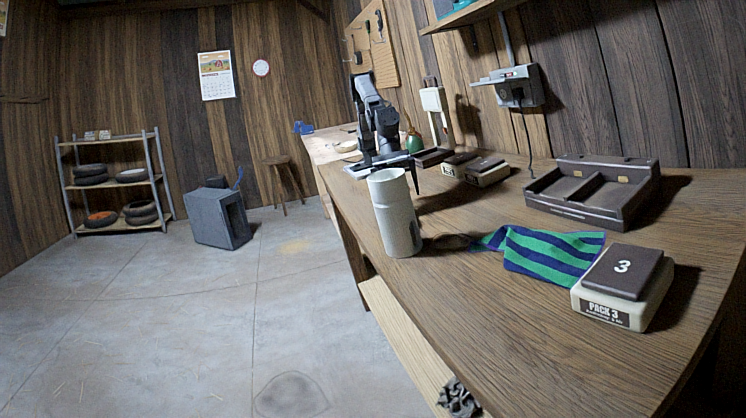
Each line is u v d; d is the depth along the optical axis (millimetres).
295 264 1640
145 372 497
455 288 375
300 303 1207
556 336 229
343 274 1508
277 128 3193
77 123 2103
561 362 189
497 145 1101
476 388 181
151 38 2812
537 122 916
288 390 606
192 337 806
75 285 884
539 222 519
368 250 540
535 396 154
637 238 357
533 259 392
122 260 1366
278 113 3253
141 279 1195
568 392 148
